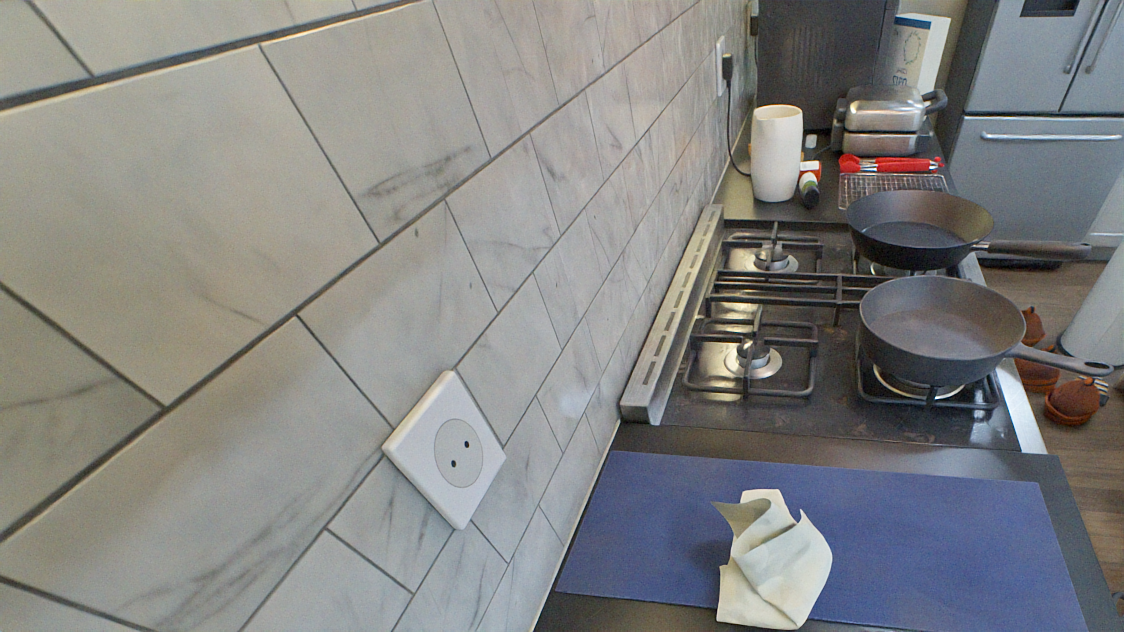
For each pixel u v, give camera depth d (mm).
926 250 764
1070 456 1863
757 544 442
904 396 684
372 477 266
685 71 788
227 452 195
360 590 266
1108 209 2551
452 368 322
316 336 227
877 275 813
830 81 1281
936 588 475
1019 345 596
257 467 207
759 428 651
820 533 478
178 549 183
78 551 156
